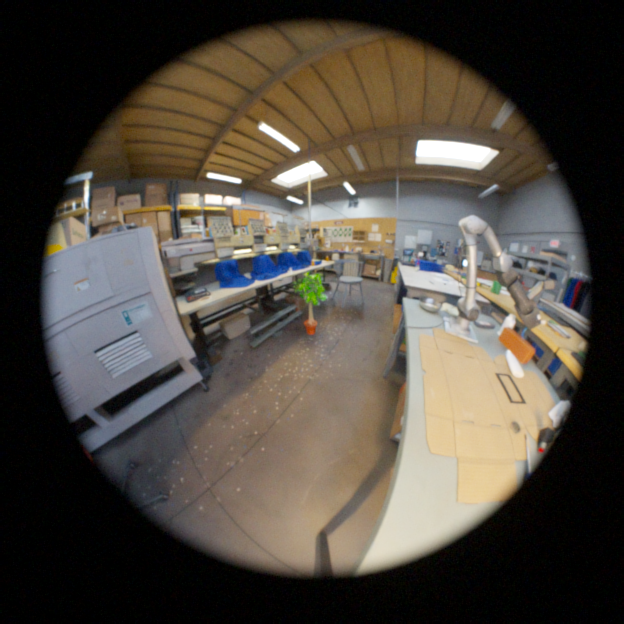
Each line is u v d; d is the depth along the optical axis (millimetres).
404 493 69
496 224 2502
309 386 1008
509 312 337
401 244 5371
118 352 272
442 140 1421
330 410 807
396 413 683
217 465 368
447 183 3192
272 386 991
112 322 253
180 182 2621
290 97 1095
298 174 4893
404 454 128
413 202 4369
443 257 4457
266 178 4138
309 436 634
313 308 2400
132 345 349
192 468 290
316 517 198
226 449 476
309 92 1006
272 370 1154
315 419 745
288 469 437
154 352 459
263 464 445
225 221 1193
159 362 482
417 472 92
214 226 1092
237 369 1120
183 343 620
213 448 455
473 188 2595
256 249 1595
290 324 1918
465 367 255
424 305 615
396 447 498
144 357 406
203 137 1483
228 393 868
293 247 8884
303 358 1313
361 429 655
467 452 79
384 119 1487
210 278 1416
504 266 234
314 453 532
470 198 2857
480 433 94
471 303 351
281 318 2043
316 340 1585
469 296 359
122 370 276
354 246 4705
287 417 753
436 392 221
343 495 301
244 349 1395
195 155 2000
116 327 272
